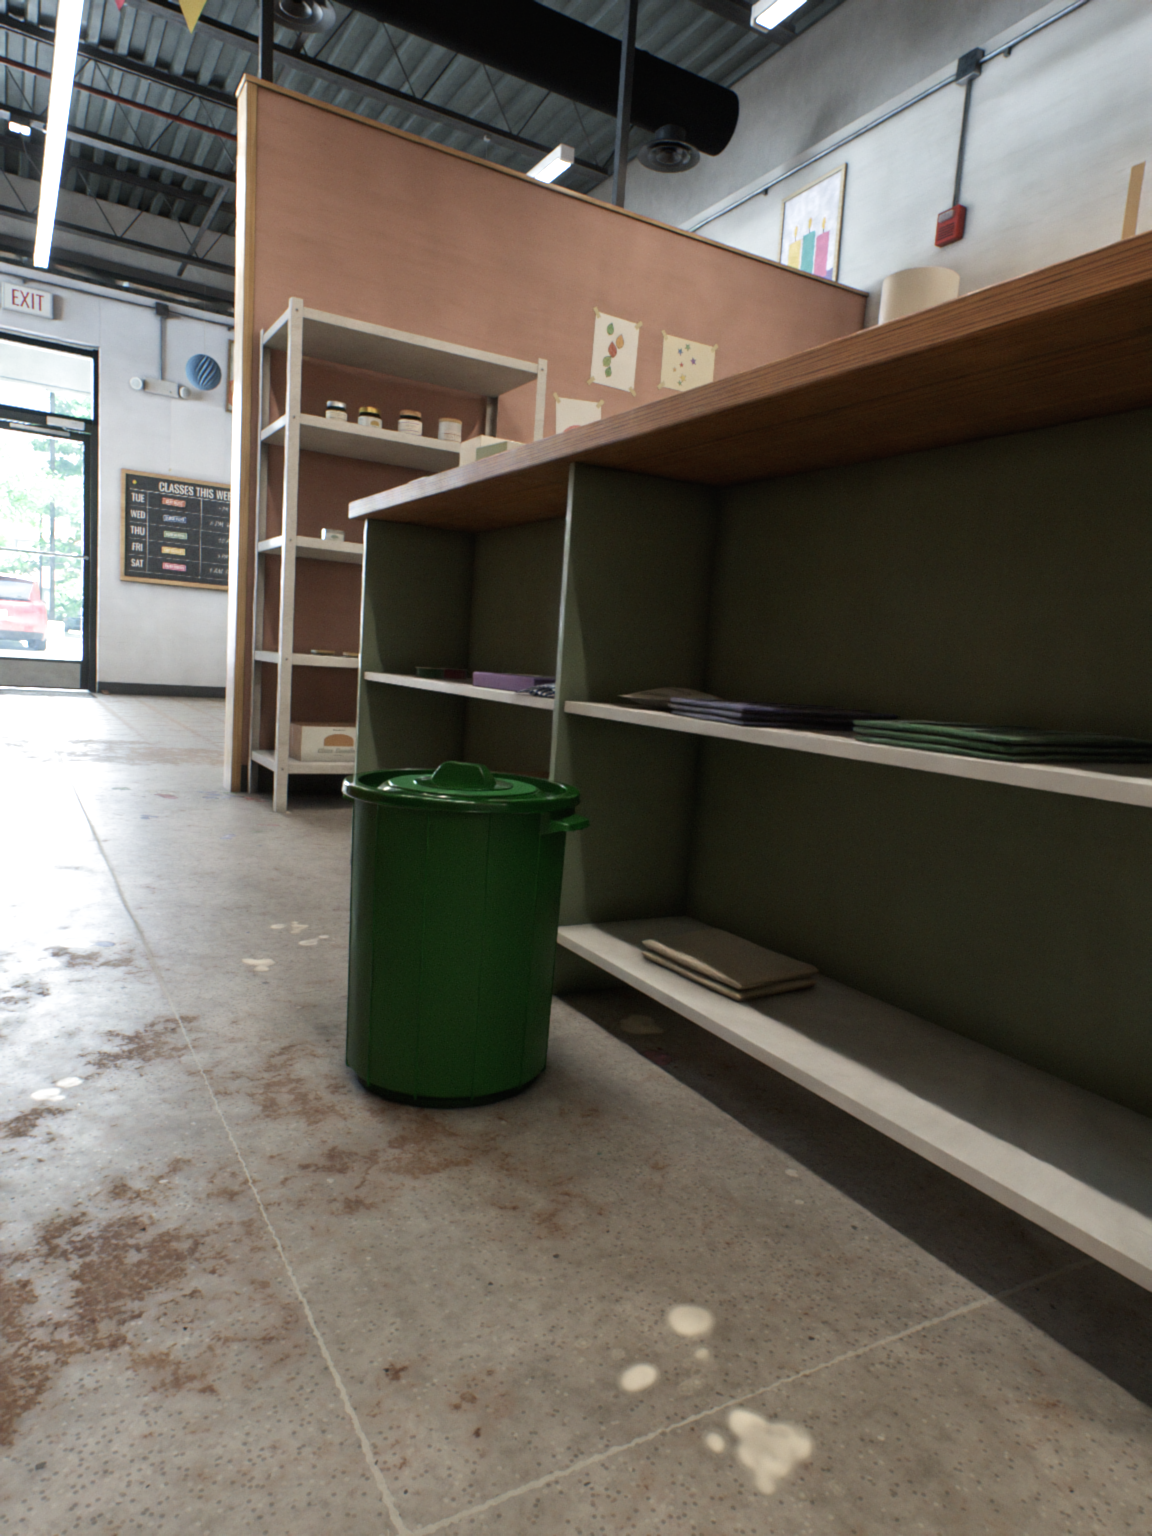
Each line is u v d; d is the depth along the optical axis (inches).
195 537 339.91
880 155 188.28
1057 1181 36.40
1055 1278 38.62
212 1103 47.85
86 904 80.41
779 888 62.30
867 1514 27.28
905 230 182.83
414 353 134.08
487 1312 34.14
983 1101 42.79
